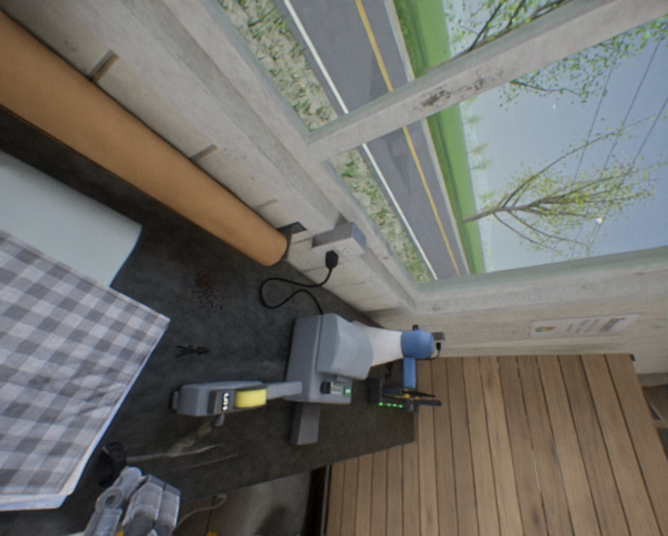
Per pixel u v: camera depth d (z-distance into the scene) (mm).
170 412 441
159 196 389
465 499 1329
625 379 1232
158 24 309
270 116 435
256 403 445
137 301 422
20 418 303
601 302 898
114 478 335
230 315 567
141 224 442
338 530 1537
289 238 595
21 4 288
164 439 428
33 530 302
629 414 1182
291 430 676
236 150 433
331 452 810
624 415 1188
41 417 316
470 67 359
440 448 1463
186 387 436
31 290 323
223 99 378
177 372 459
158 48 311
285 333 706
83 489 341
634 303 905
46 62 273
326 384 657
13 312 308
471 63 362
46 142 356
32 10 292
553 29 317
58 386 332
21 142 336
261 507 1582
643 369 1983
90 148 319
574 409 1273
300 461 689
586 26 311
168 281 466
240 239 488
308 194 537
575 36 320
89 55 328
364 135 454
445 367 1617
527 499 1226
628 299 863
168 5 318
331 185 564
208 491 477
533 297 952
